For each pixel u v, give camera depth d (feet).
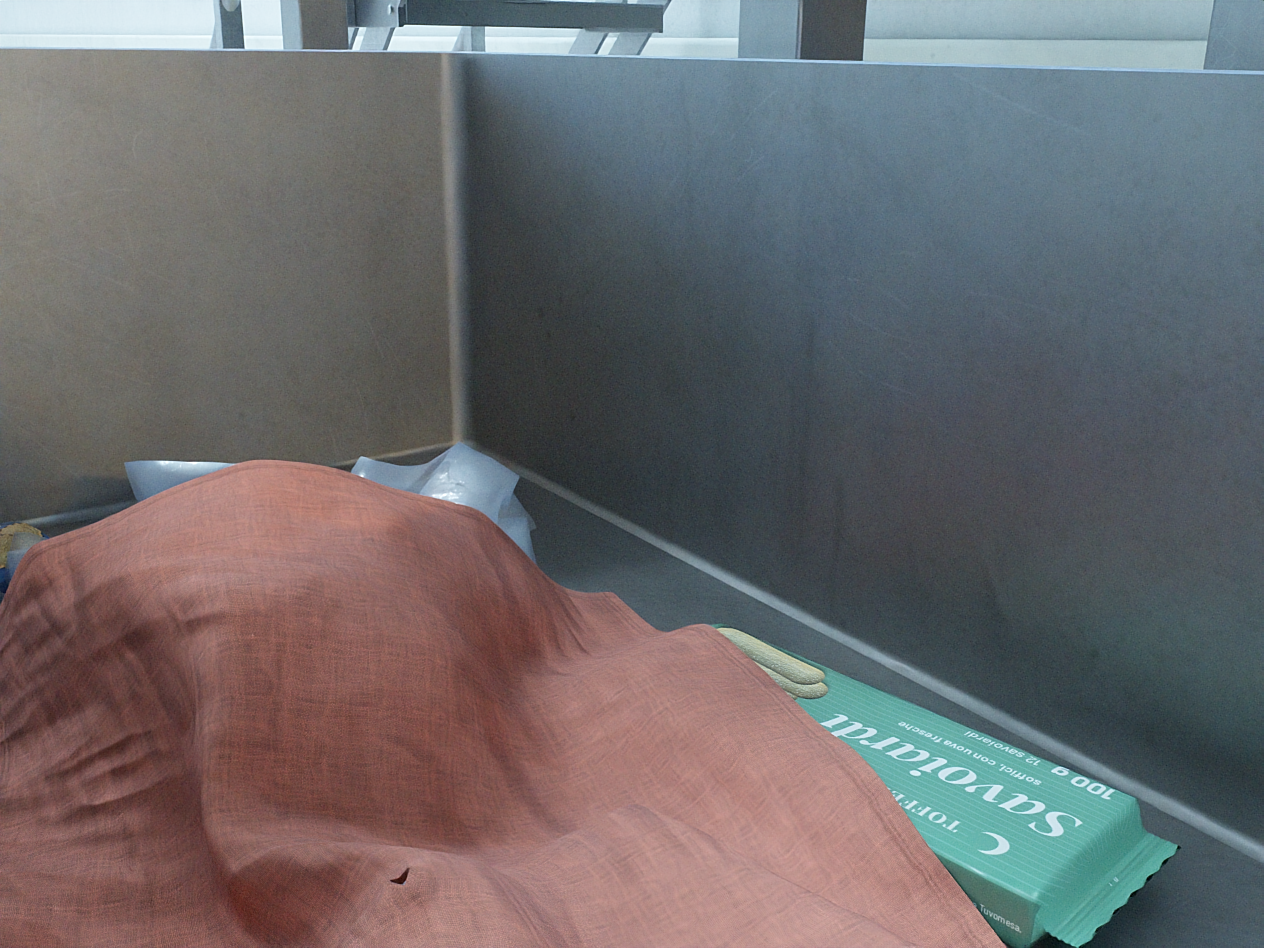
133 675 1.689
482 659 1.860
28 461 2.658
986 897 1.466
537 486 2.991
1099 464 1.750
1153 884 1.592
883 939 1.273
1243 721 1.643
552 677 1.975
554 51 7.993
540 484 3.000
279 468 1.944
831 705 1.823
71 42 18.545
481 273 3.079
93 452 2.733
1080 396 1.755
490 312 3.078
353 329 3.016
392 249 3.019
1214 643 1.657
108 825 1.614
